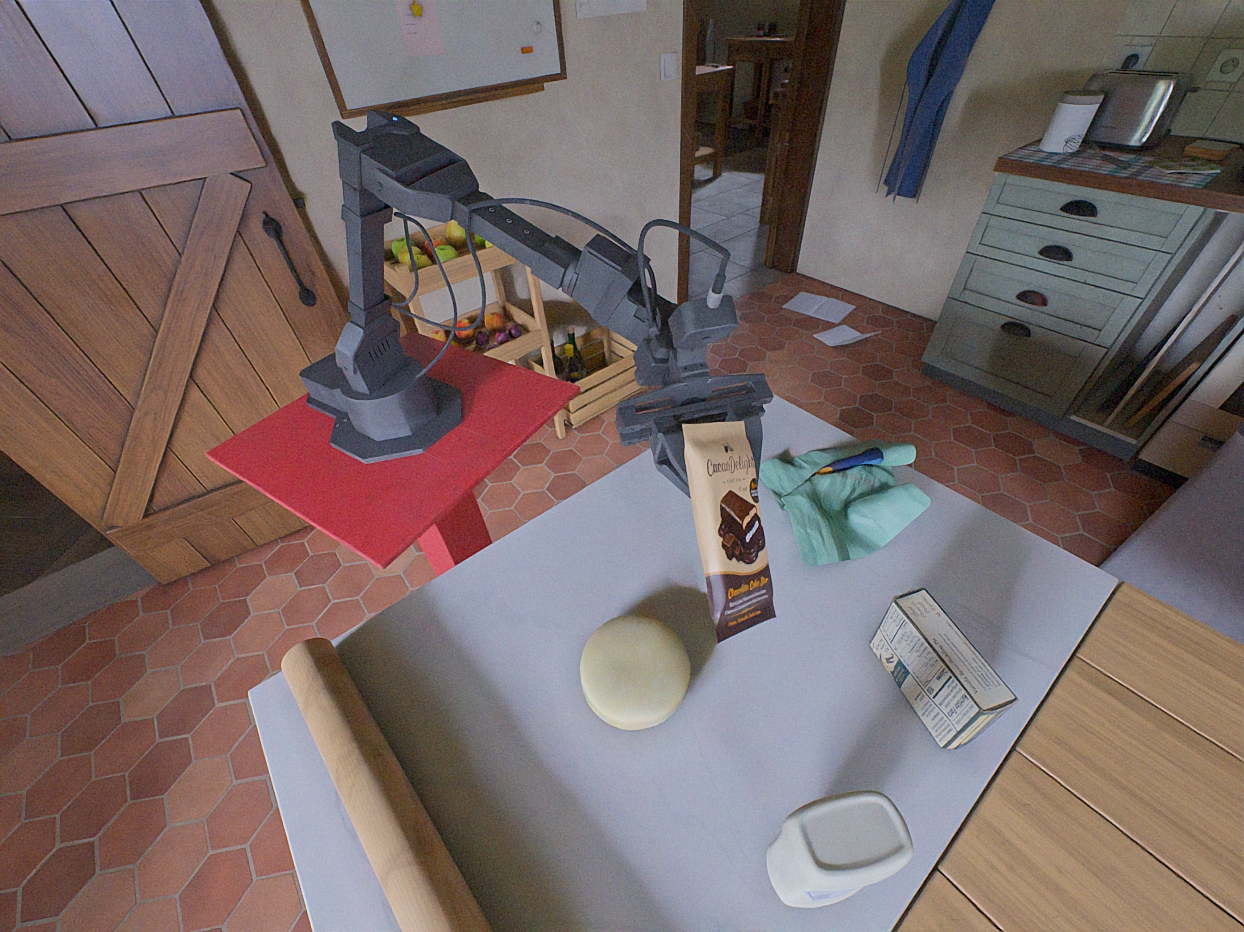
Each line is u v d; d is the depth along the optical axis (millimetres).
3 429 1286
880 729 469
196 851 1193
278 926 1088
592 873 406
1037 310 1855
